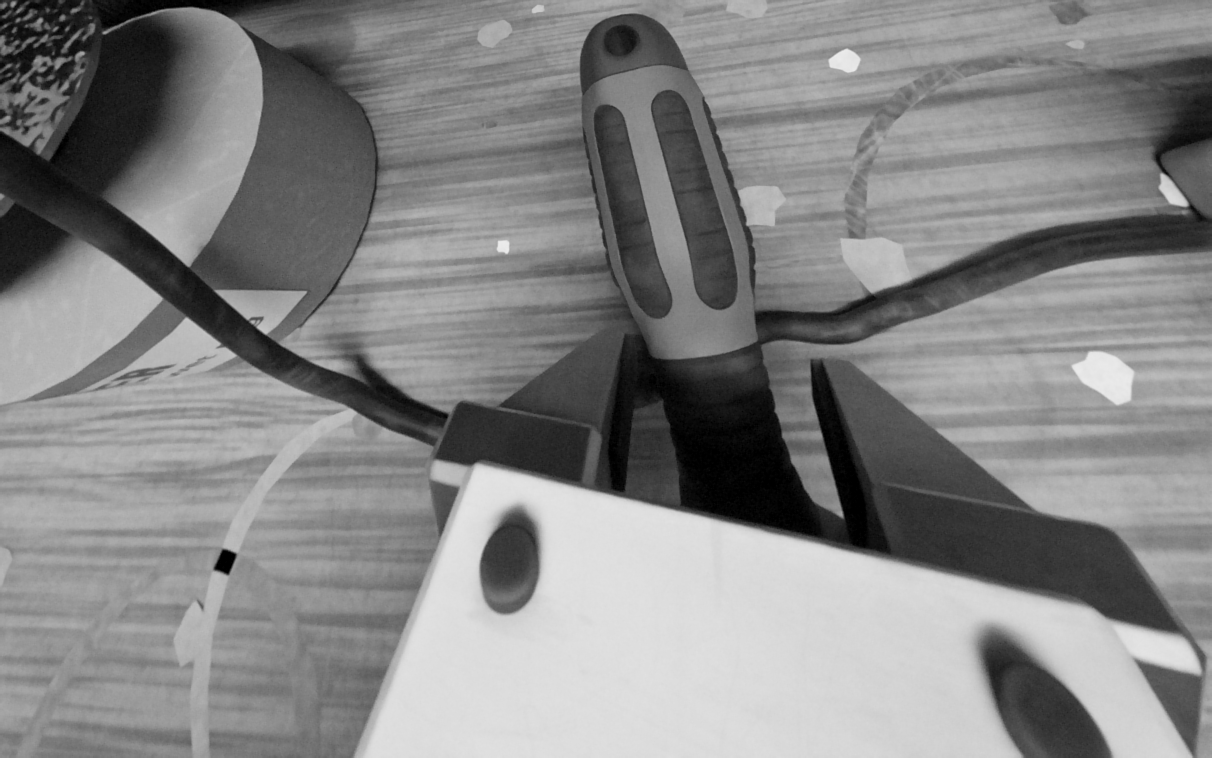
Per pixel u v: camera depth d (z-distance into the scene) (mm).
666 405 90
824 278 179
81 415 209
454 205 223
